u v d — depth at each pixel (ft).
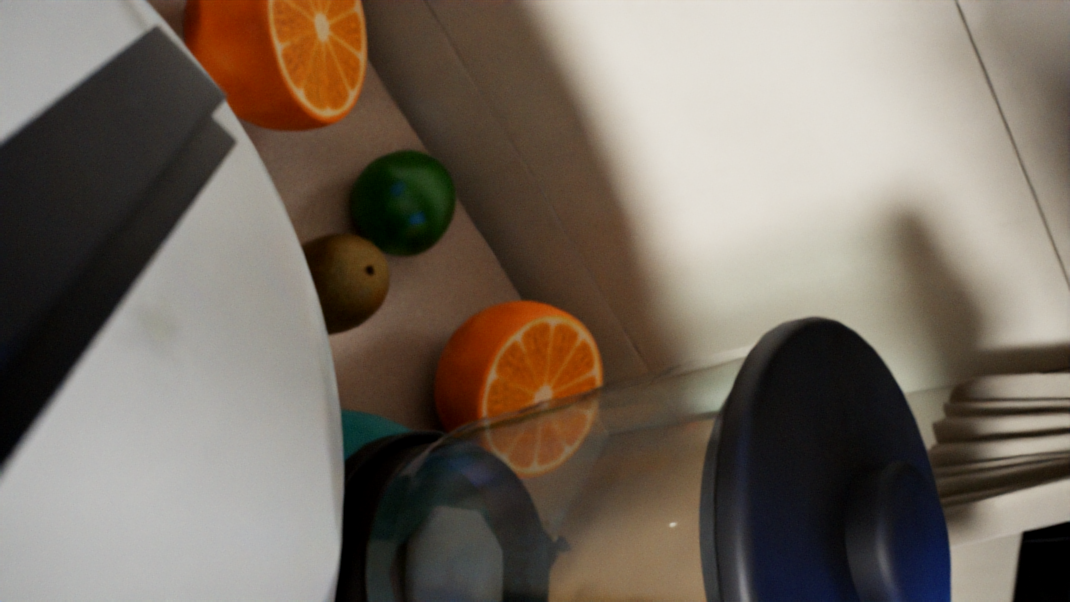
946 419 1.798
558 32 1.942
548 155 2.123
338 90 1.747
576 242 2.230
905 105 1.748
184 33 1.653
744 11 1.768
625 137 2.020
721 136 1.931
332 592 0.952
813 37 1.745
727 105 1.888
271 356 0.951
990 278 1.874
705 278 2.144
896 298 1.982
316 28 1.683
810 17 1.726
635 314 2.282
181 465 0.861
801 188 1.926
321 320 1.004
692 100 1.911
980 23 1.617
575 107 2.026
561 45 1.956
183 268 0.898
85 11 0.872
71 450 0.793
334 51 1.736
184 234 0.906
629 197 2.102
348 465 1.309
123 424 0.829
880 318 2.024
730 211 2.021
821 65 1.768
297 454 0.952
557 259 2.281
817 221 1.954
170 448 0.856
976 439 1.724
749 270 2.086
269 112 1.646
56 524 0.773
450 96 2.136
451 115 2.165
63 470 0.785
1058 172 1.706
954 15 1.627
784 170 1.919
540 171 2.156
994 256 1.845
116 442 0.822
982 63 1.656
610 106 1.992
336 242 1.685
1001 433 1.693
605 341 2.369
